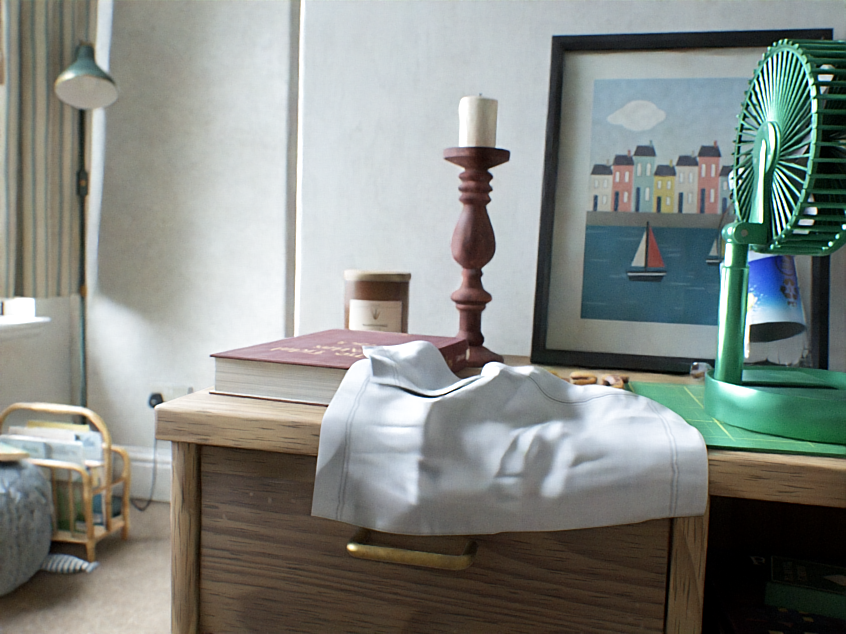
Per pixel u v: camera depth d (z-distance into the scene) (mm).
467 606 557
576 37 901
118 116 2633
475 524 530
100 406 2736
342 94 986
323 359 630
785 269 744
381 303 868
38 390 2600
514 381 574
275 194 2529
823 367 792
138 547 2280
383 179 982
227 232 2577
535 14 925
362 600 575
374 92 976
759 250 591
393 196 981
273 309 2561
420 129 967
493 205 954
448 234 969
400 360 631
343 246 1001
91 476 2239
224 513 595
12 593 1966
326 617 583
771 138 569
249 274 2571
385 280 866
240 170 2549
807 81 528
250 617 597
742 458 498
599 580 535
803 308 745
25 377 2538
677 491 500
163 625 1831
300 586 586
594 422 557
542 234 874
